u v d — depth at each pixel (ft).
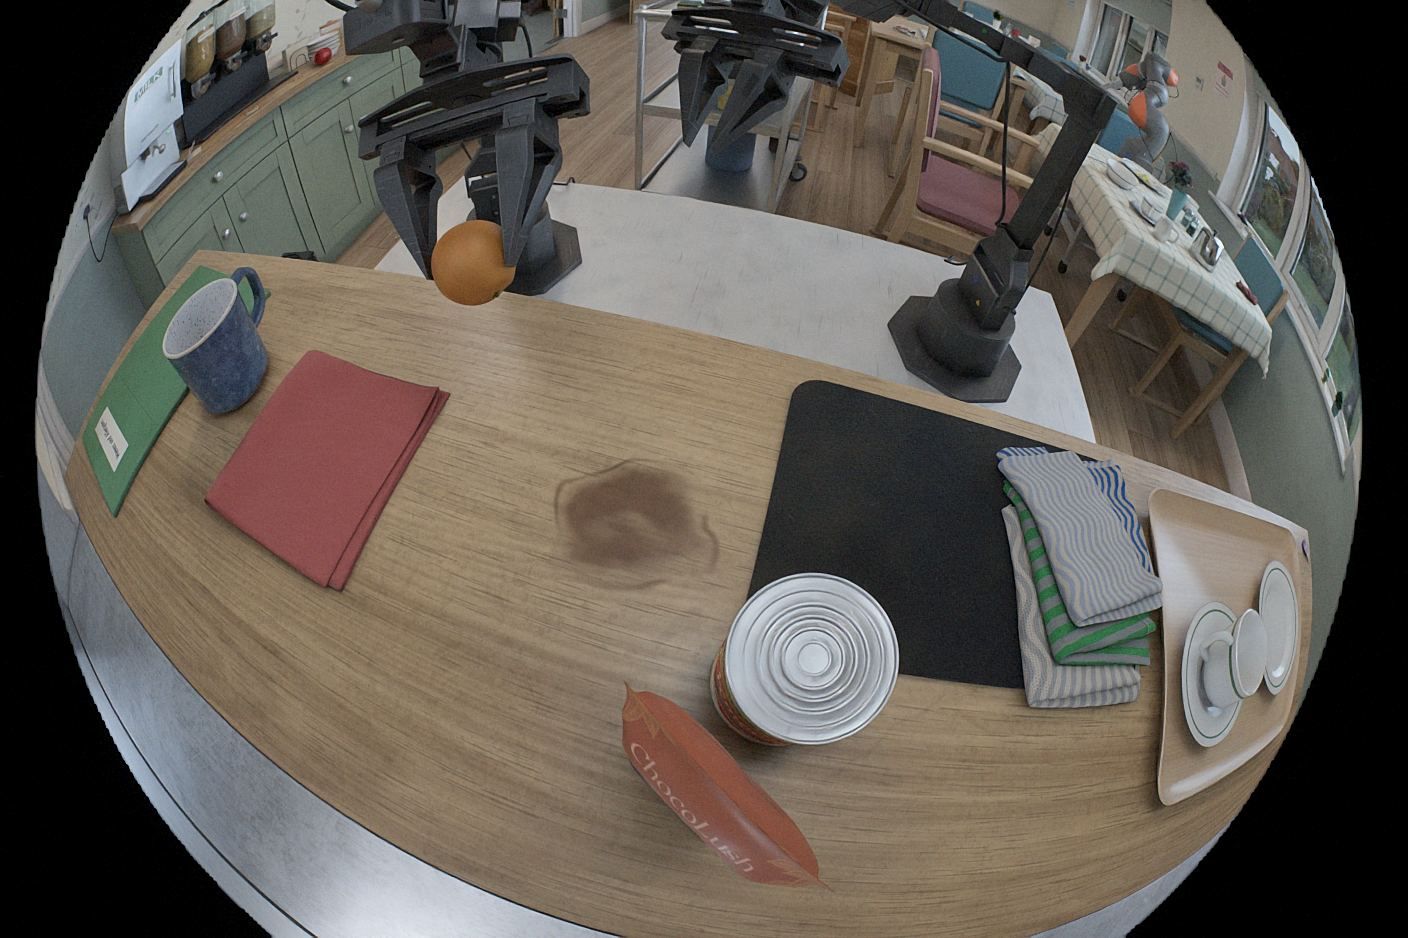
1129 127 5.989
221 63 3.205
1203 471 5.300
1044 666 0.966
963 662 1.029
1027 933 0.597
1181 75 5.633
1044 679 0.946
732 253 2.731
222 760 0.691
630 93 9.994
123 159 2.044
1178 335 4.955
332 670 0.915
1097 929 0.501
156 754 0.575
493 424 1.322
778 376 1.479
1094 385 5.980
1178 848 0.588
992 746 0.923
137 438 1.125
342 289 1.598
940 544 1.198
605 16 14.103
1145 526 1.264
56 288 1.610
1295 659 0.825
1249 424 4.885
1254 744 0.695
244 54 3.367
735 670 0.750
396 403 1.319
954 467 1.329
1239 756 0.699
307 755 0.785
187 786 0.578
